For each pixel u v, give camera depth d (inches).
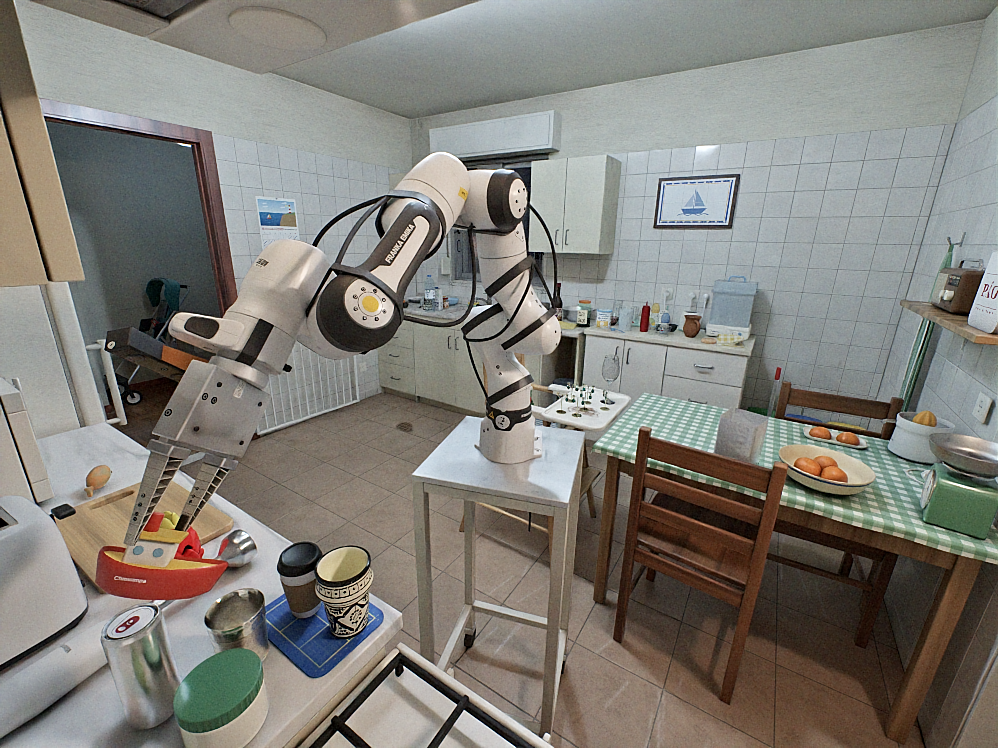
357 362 155.43
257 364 20.72
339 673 23.44
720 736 52.62
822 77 94.45
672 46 94.58
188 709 18.88
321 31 11.40
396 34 91.31
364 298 20.17
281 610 27.17
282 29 11.20
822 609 71.30
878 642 65.53
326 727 22.44
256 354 20.18
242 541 30.07
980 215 66.31
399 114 150.55
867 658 62.88
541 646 64.02
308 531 88.12
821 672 60.72
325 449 122.29
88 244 147.45
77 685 22.49
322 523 90.67
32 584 23.55
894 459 60.33
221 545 29.99
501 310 40.29
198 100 101.51
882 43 88.29
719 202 110.03
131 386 164.35
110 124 89.17
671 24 85.03
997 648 42.44
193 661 23.91
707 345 100.47
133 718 20.05
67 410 51.80
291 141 121.70
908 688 50.14
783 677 59.95
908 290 94.60
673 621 68.62
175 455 17.93
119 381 147.47
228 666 20.82
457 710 21.90
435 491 40.33
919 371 74.49
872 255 96.96
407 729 22.57
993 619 43.85
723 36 89.51
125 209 154.13
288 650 24.55
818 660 62.49
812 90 95.85
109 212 150.61
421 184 26.57
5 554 22.48
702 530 53.35
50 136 135.56
